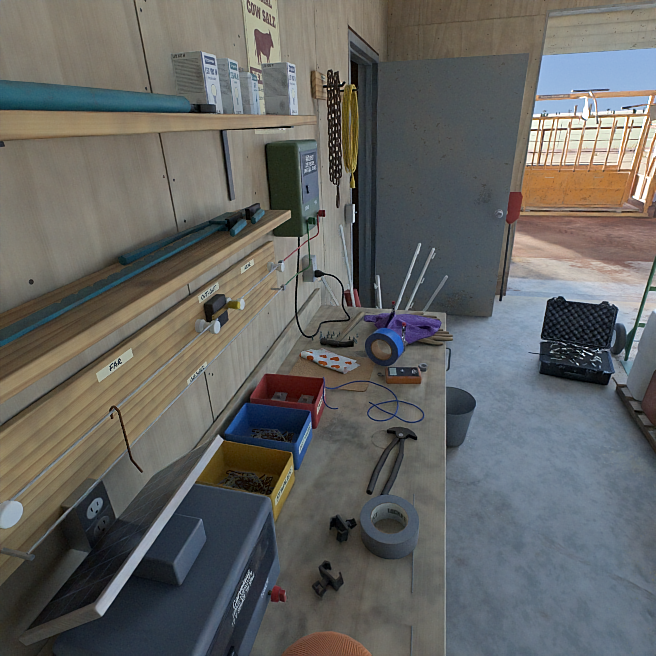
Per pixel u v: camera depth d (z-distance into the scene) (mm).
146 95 541
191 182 972
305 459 1139
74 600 534
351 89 2091
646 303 4187
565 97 7138
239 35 1141
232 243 852
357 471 1094
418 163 3560
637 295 4376
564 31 3630
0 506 519
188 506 749
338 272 2530
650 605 1632
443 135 3433
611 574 1746
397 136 3504
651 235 6449
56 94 405
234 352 1252
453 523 1990
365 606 789
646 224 7077
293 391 1377
